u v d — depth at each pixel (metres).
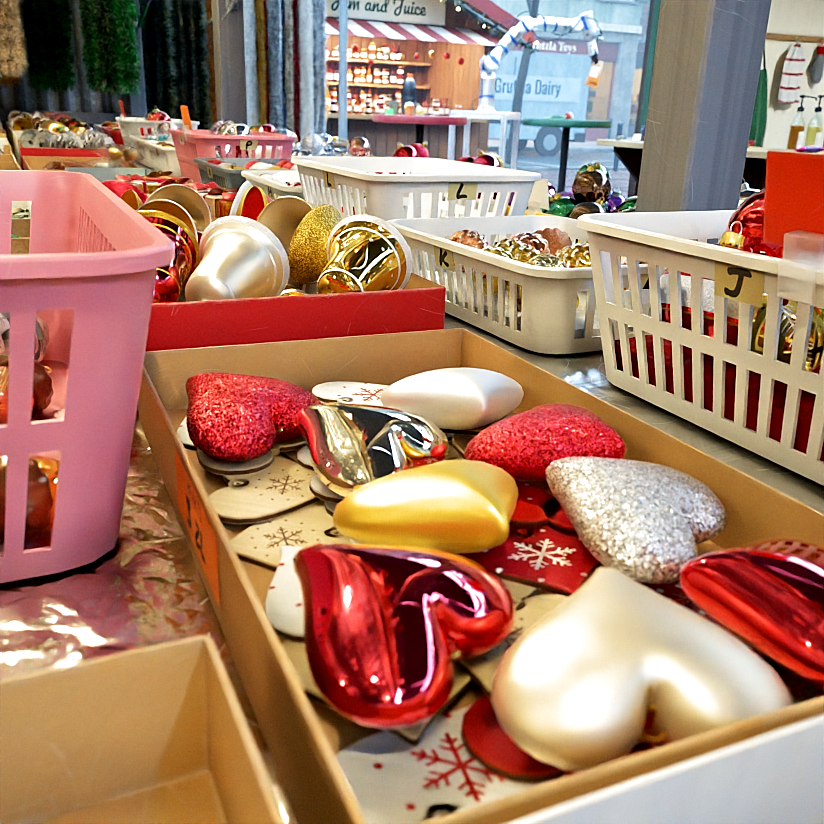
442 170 0.986
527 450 0.325
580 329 0.566
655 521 0.266
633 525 0.264
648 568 0.257
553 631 0.203
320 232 0.540
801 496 0.367
